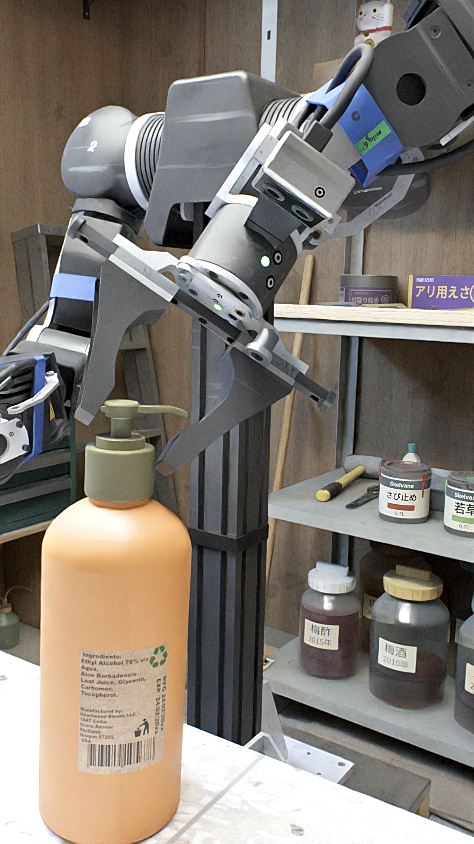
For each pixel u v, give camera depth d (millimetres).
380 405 2131
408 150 512
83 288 818
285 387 445
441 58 454
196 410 808
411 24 501
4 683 580
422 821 441
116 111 822
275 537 2390
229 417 431
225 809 447
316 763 947
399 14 1965
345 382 2165
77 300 835
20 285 2230
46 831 426
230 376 445
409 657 1716
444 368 2013
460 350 1983
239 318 446
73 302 836
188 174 745
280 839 424
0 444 625
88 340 821
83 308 838
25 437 636
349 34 2049
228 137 715
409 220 2018
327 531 2279
